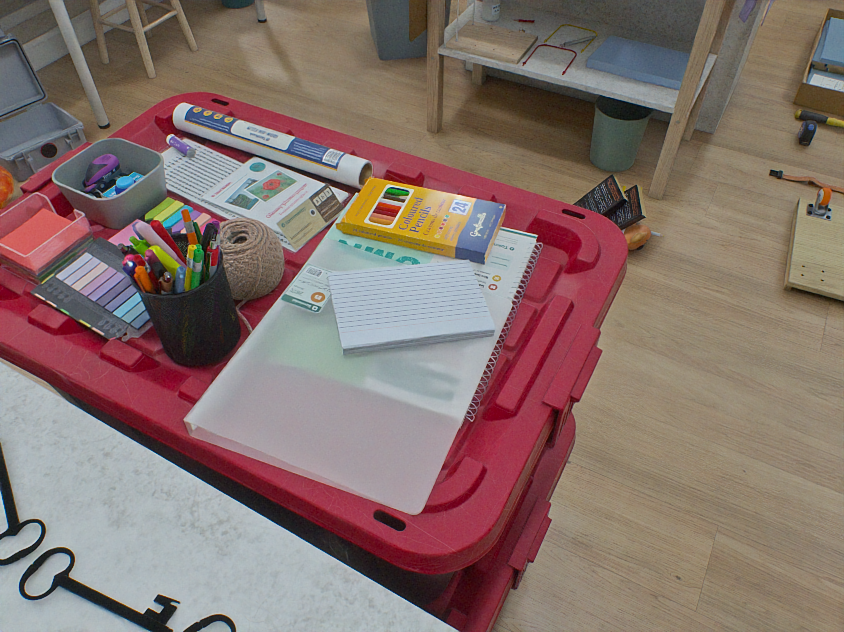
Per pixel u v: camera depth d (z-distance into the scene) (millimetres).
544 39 2121
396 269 736
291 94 2473
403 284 721
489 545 589
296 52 2678
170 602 550
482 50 2039
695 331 1728
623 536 1370
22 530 591
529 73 1999
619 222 1860
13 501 602
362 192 843
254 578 564
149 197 848
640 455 1492
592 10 2215
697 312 1770
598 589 1300
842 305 1787
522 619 1264
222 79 2542
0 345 713
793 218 2008
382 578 849
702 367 1652
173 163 931
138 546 582
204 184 900
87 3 2687
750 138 2291
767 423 1546
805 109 2409
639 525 1385
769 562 1335
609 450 1500
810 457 1489
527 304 760
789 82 2530
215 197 873
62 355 695
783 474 1461
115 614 545
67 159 909
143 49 2473
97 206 810
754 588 1302
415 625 539
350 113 2390
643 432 1531
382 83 2524
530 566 1329
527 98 2456
